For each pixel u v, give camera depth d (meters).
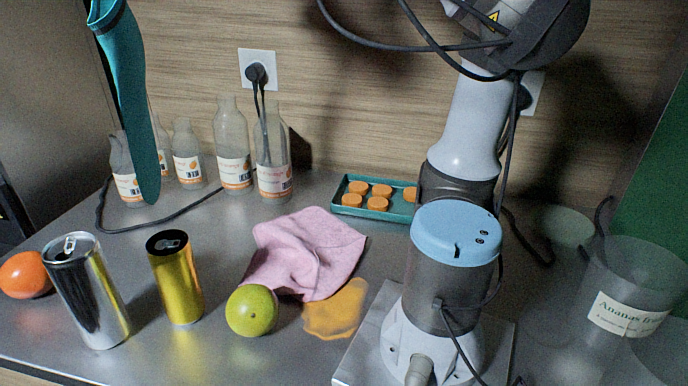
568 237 0.734
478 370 0.466
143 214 0.778
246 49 0.823
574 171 0.789
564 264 0.673
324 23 0.759
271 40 0.802
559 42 0.294
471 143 0.448
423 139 0.832
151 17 0.841
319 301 0.598
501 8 0.292
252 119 0.910
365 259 0.677
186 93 0.918
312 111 0.862
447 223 0.400
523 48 0.294
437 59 0.742
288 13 0.766
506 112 0.432
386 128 0.840
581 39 0.669
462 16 0.312
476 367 0.462
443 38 0.721
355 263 0.652
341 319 0.570
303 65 0.813
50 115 0.804
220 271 0.649
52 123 0.811
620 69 0.678
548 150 0.780
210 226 0.749
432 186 0.488
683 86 0.592
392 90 0.794
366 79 0.795
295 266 0.653
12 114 0.731
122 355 0.518
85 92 0.876
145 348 0.527
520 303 0.600
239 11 0.787
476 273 0.384
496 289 0.425
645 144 0.672
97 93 0.907
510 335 0.535
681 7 0.614
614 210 0.743
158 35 0.858
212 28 0.820
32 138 0.775
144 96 0.484
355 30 0.751
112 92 0.969
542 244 0.716
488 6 0.295
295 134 0.903
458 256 0.379
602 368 0.511
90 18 0.390
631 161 0.709
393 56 0.759
